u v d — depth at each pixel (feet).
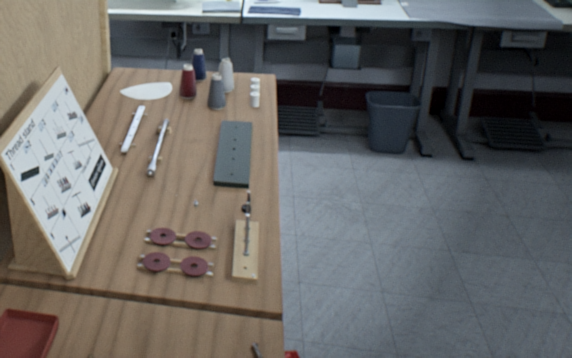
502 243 8.753
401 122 10.749
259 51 11.517
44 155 4.667
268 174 5.536
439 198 9.798
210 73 7.688
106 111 6.856
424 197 9.842
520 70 11.422
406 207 9.626
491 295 7.861
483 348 7.120
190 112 6.734
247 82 7.386
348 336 7.373
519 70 11.426
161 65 13.390
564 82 11.631
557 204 9.510
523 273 8.191
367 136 11.700
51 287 4.406
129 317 4.057
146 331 3.941
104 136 6.331
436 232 9.042
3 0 4.734
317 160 11.007
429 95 11.087
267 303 4.111
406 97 11.080
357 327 7.492
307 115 11.942
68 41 6.421
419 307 7.736
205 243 4.649
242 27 12.674
